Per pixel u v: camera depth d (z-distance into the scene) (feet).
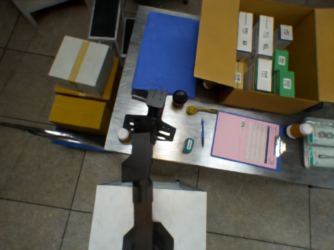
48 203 5.393
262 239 5.500
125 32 5.950
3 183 5.446
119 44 6.701
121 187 2.823
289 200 5.799
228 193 5.744
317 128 3.209
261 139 3.109
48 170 5.598
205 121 3.137
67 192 5.489
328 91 2.659
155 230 2.688
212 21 2.756
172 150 2.996
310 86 2.837
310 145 3.142
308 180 3.010
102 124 4.794
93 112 4.684
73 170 5.639
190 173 5.817
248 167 3.003
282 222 5.639
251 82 2.982
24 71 6.267
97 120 4.646
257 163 3.015
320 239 5.593
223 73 2.614
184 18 3.481
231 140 3.076
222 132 3.099
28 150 5.696
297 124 2.998
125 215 2.738
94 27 5.108
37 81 6.213
